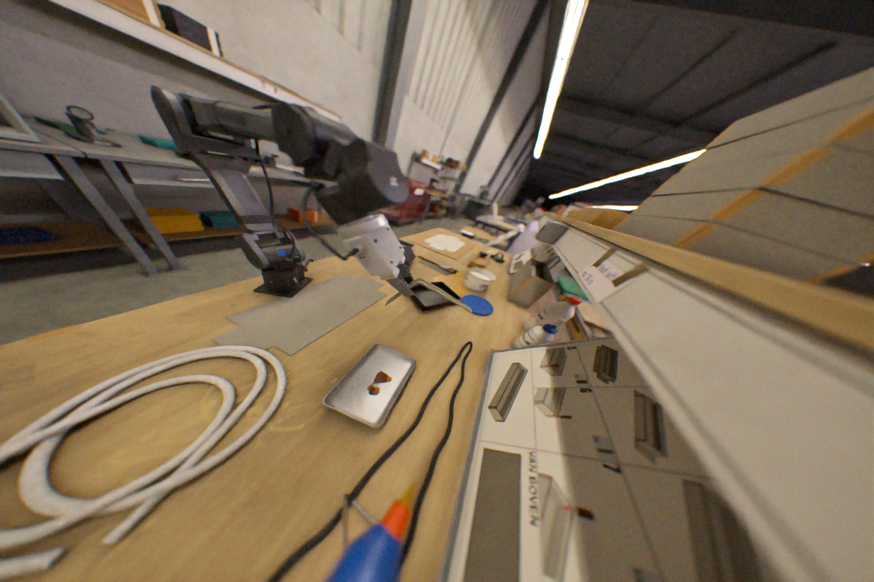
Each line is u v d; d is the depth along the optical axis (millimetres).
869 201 161
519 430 278
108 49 1063
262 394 278
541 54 6102
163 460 205
